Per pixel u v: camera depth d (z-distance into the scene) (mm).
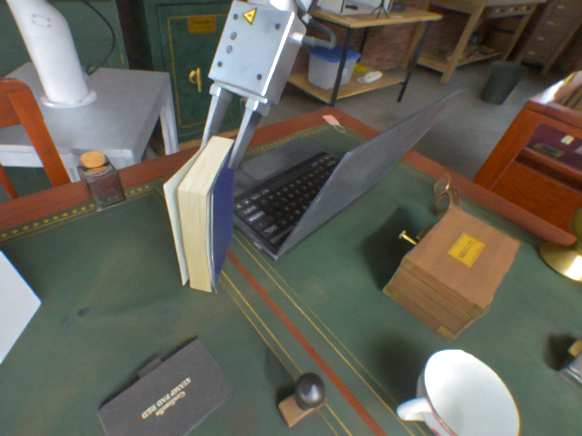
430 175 693
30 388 316
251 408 323
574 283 496
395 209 591
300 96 2904
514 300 459
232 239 493
